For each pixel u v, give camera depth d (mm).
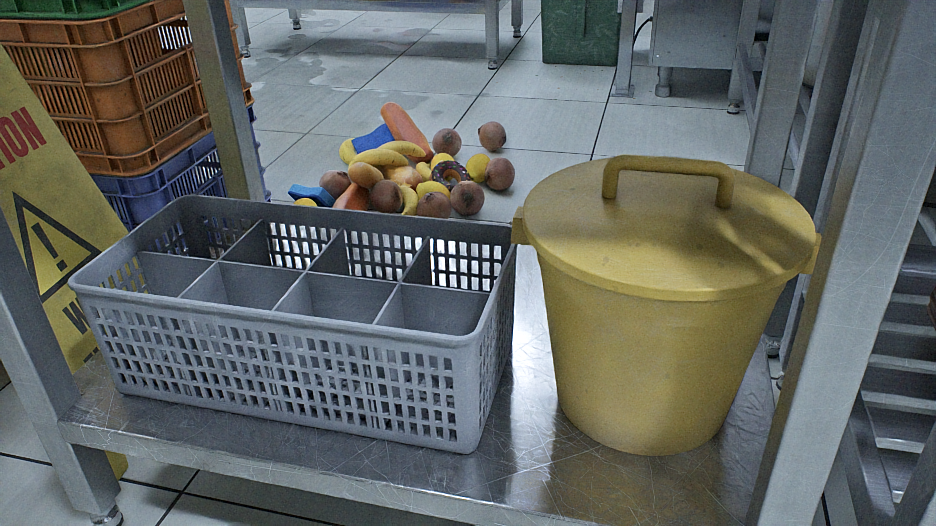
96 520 859
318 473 689
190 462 734
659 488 657
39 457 982
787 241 594
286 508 896
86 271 734
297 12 2986
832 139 916
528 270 982
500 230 786
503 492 659
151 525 880
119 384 779
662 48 2055
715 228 600
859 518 636
